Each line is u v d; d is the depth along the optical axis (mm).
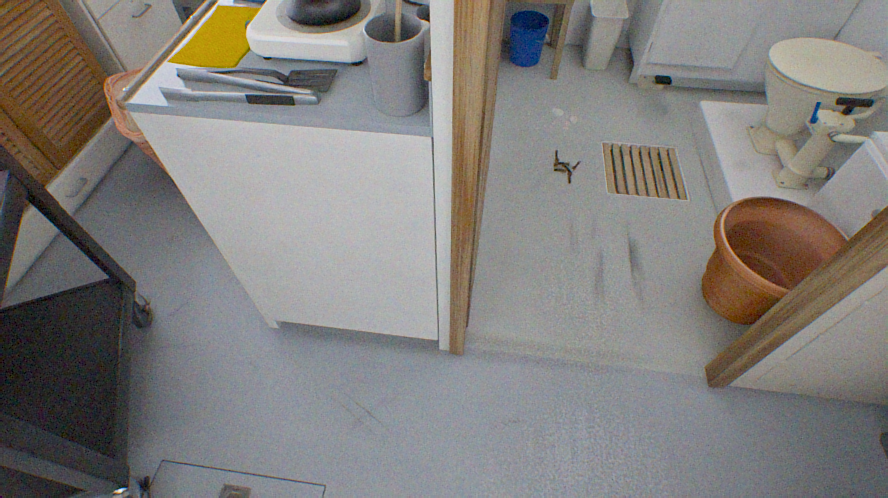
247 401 1440
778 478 1294
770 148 1920
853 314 1072
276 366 1509
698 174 2023
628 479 1296
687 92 2385
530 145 2150
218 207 1087
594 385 1460
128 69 2077
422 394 1448
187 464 1348
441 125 805
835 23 2007
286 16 920
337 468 1321
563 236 1822
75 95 1859
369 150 878
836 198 1522
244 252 1230
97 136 1977
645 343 1544
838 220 1503
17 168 1105
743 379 1409
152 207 1938
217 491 1289
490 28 745
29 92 1670
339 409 1422
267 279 1329
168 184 2019
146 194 1984
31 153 1696
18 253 1686
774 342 1192
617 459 1328
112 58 2014
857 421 1385
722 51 2149
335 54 899
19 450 870
